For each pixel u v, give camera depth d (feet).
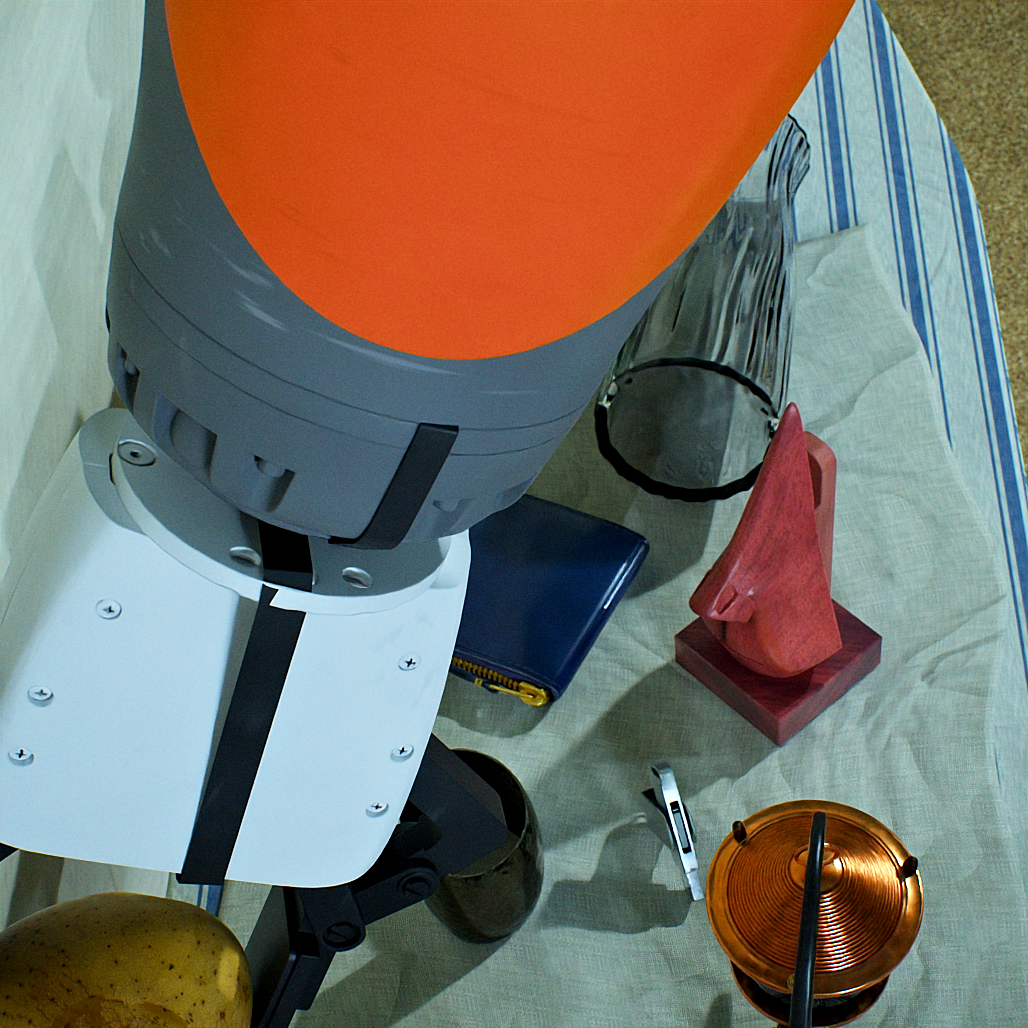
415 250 1.243
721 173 1.269
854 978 2.210
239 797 1.613
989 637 2.978
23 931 1.787
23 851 3.222
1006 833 2.777
